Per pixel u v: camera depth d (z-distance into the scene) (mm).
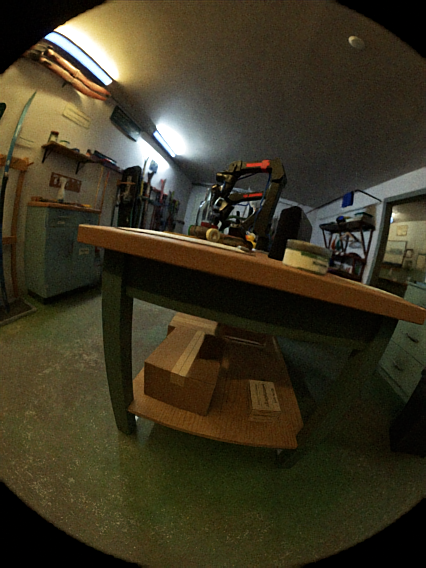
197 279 361
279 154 2385
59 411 449
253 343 1090
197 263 285
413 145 903
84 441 389
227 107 1531
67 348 812
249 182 4096
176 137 2423
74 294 1457
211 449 533
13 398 349
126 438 481
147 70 948
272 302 353
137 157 2238
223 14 338
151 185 2907
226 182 882
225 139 2303
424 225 2179
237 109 1539
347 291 265
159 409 508
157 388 531
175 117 1842
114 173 1922
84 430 433
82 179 1467
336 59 518
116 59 709
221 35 558
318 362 1307
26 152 716
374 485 261
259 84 1077
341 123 1233
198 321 969
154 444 497
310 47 503
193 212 5062
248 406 567
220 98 1386
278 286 278
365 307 265
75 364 734
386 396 864
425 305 861
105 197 1929
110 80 973
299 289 274
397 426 504
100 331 1090
